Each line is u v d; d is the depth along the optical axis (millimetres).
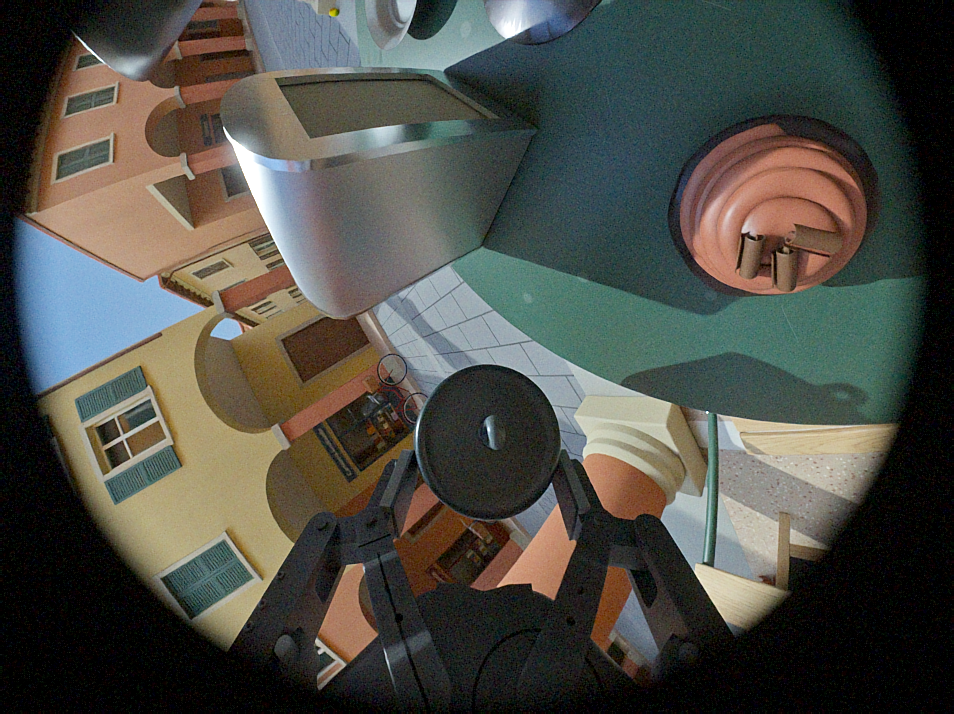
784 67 51
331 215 87
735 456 657
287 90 103
